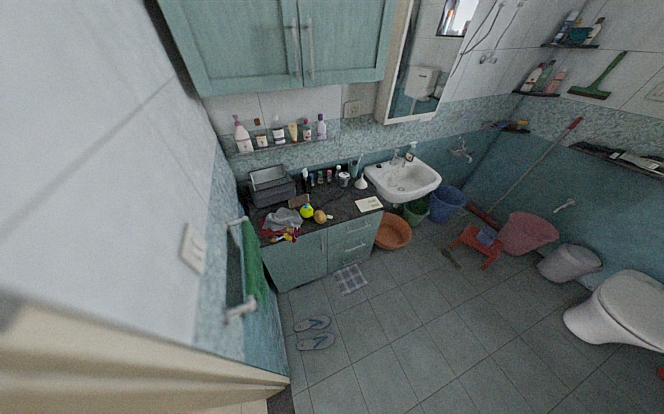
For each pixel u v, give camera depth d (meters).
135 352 0.224
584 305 1.261
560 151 1.506
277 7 0.574
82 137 0.225
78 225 0.194
